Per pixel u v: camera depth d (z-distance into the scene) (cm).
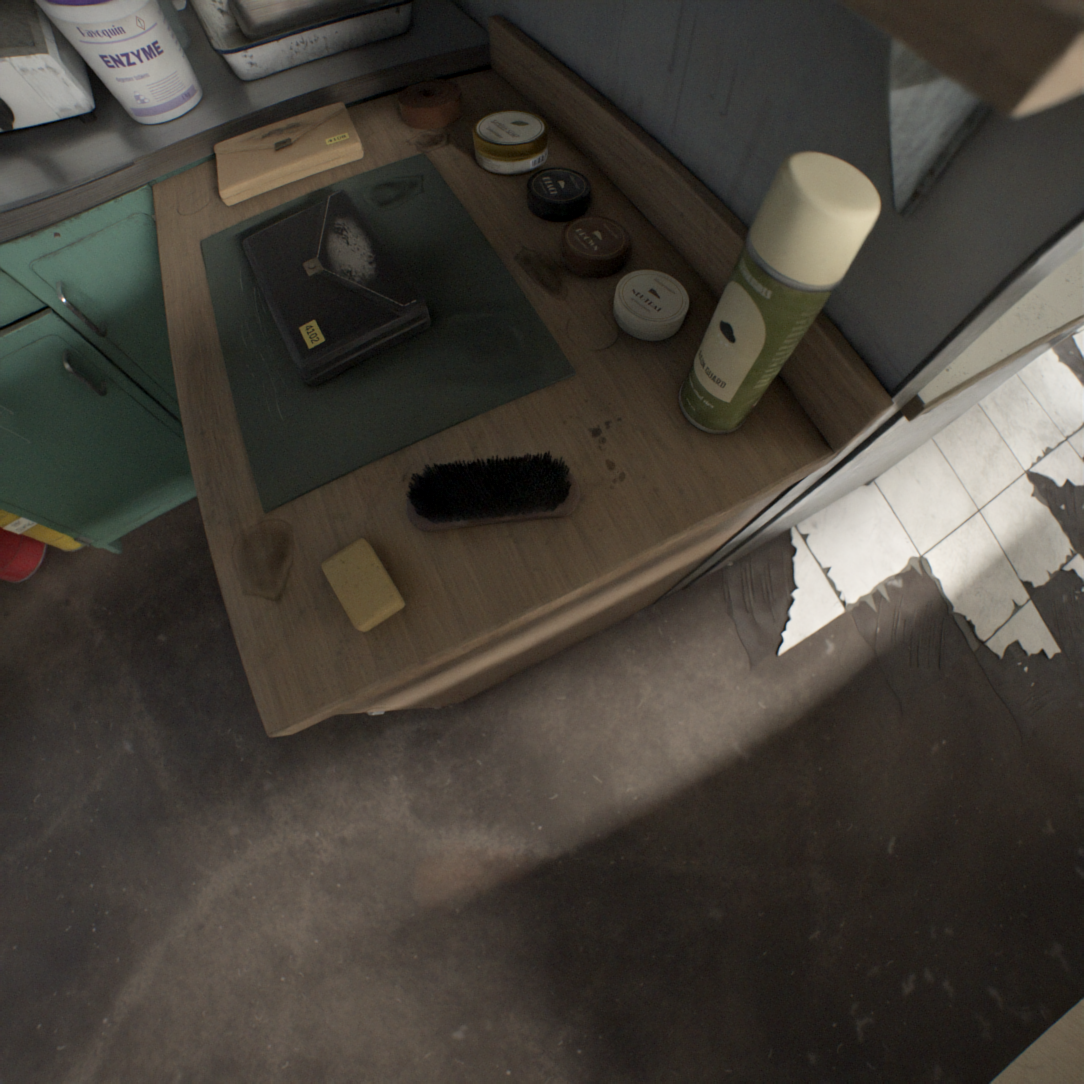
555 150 57.0
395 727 115.6
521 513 39.3
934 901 100.5
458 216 52.0
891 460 99.5
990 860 103.2
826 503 108.8
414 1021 93.2
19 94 50.9
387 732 115.2
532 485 39.0
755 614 125.6
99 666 117.5
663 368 46.1
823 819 108.6
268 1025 91.5
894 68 16.7
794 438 44.0
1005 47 10.8
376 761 113.0
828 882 103.4
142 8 47.0
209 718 114.7
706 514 41.5
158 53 49.8
